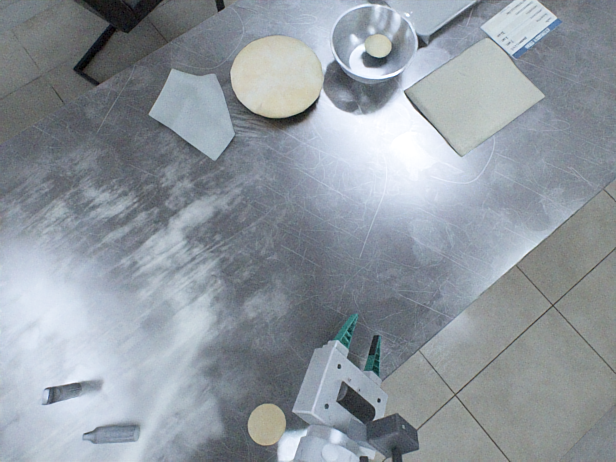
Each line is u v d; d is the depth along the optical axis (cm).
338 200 79.8
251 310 74.0
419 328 73.8
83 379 70.5
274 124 83.7
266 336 72.9
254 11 90.7
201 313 73.7
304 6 91.4
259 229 77.9
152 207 78.6
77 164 80.6
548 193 81.0
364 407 52.3
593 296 163.3
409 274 76.3
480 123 84.0
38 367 70.8
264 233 77.8
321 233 78.0
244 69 81.8
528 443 149.0
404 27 83.7
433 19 90.6
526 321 160.2
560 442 149.3
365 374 58.5
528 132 84.4
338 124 84.0
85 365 71.1
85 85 183.1
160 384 70.5
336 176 81.0
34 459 67.2
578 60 89.1
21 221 77.4
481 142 83.0
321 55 88.2
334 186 80.5
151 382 70.6
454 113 84.4
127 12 136.5
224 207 78.9
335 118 84.3
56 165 80.5
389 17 84.5
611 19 92.0
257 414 68.7
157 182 80.0
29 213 77.9
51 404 69.4
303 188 80.3
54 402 63.2
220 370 71.3
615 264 166.8
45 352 71.5
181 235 77.3
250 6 91.1
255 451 68.1
